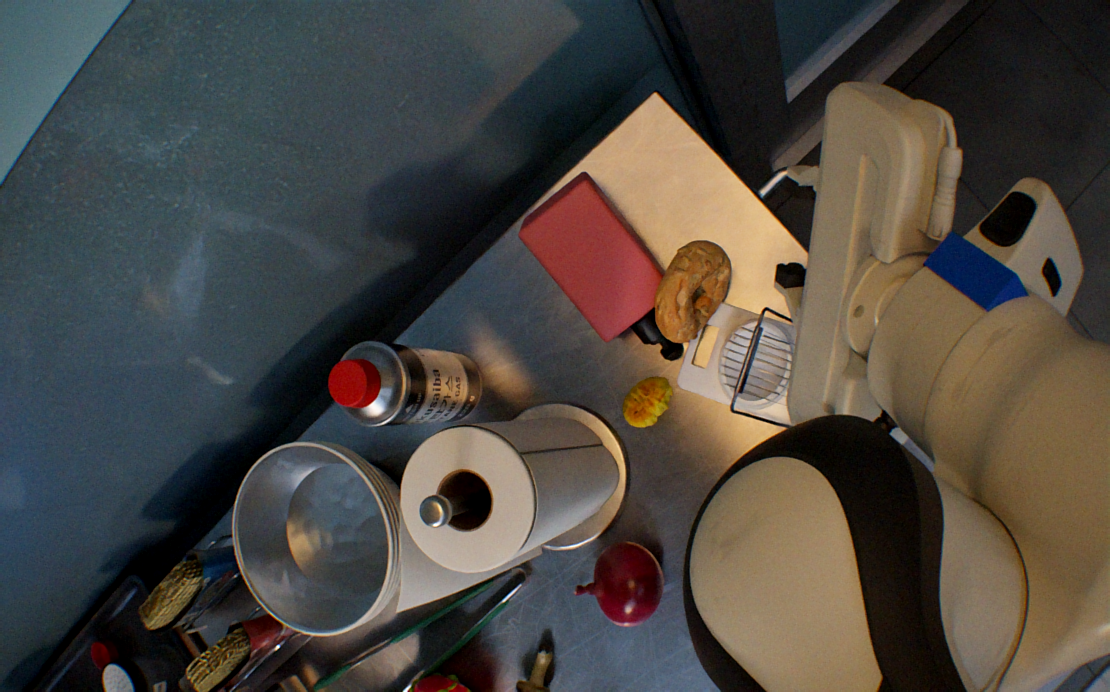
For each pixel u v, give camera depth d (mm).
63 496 1133
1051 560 260
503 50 1809
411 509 622
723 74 937
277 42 2007
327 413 926
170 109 2111
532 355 856
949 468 322
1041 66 1447
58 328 1234
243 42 2044
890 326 350
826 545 235
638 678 804
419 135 1845
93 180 2196
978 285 320
